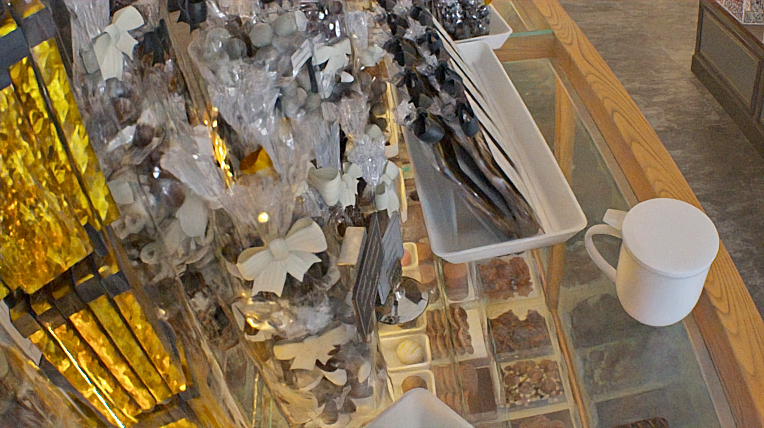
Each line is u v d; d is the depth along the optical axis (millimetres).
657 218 504
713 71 2403
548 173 684
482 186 596
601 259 563
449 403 997
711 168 2113
